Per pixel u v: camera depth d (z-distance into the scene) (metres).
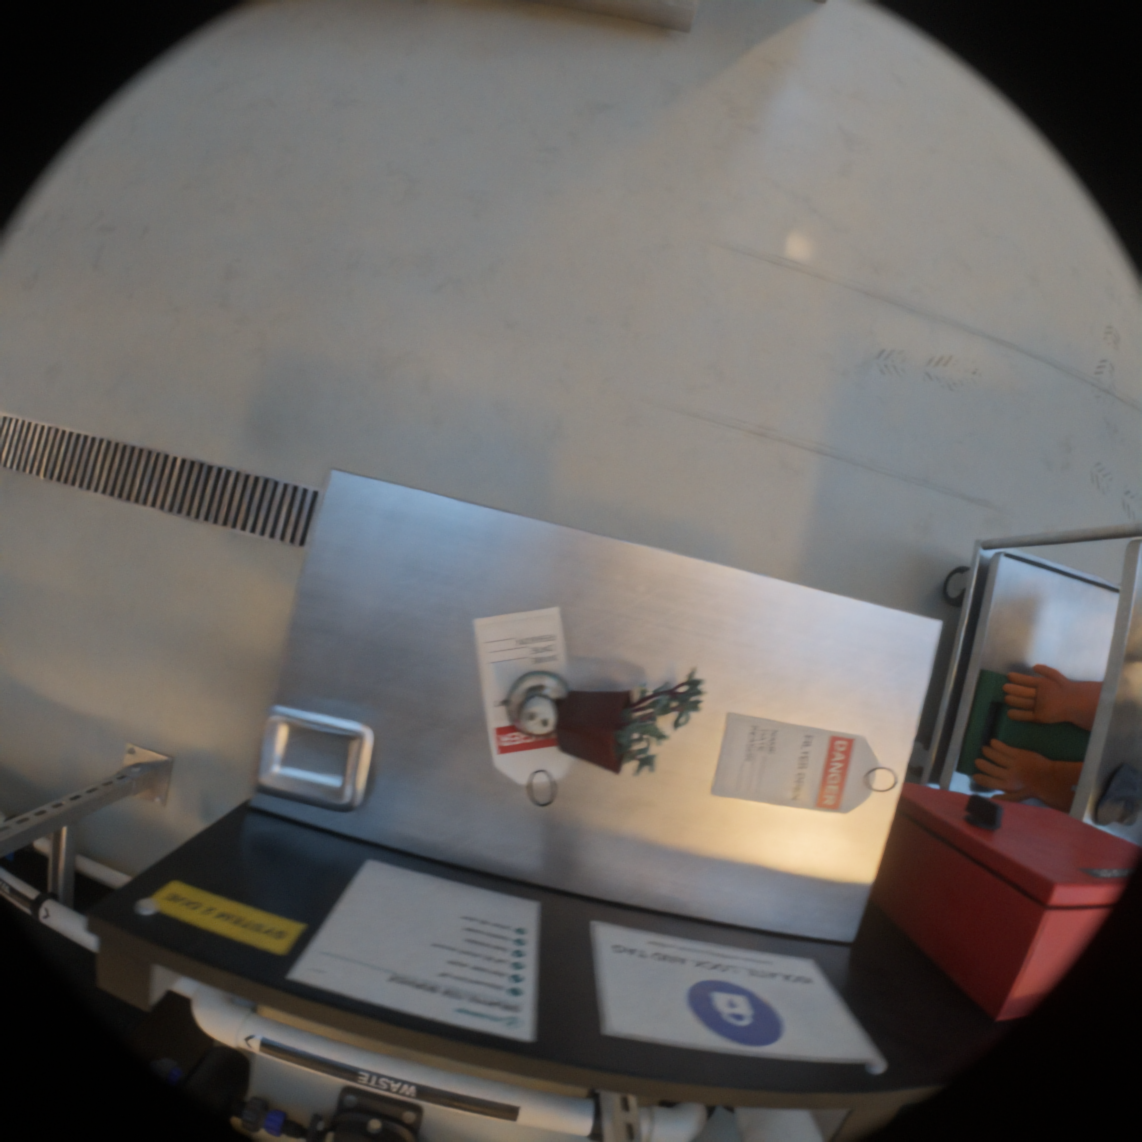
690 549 1.301
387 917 0.388
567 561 0.496
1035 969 0.368
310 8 1.346
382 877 0.439
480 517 0.497
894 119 1.347
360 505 0.496
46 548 1.287
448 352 1.311
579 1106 0.753
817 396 1.316
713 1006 0.367
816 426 1.313
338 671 0.491
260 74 1.336
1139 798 0.728
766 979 0.412
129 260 1.314
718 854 0.489
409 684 0.491
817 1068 0.314
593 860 0.487
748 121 1.341
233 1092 0.771
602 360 1.314
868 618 0.497
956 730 1.091
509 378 1.311
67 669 1.277
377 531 0.496
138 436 1.298
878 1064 0.314
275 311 1.312
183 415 1.301
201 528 1.292
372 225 1.321
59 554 1.286
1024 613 1.102
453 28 1.344
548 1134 0.814
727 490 1.306
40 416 1.298
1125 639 0.751
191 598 1.286
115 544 1.289
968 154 1.346
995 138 1.351
